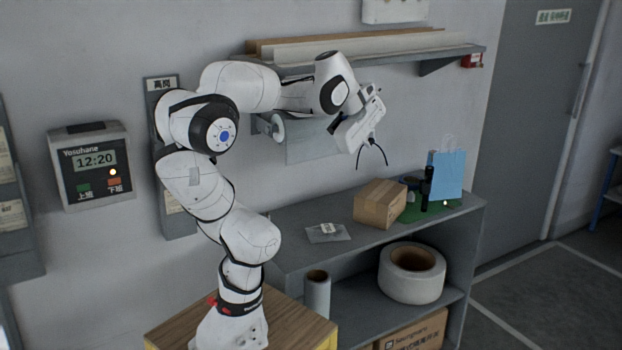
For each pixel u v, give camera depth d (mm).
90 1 1273
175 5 1394
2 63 1218
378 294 2141
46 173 1373
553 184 3147
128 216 1557
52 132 1309
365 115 1330
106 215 1515
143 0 1342
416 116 2118
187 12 1419
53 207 1418
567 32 2599
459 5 2010
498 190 2811
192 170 953
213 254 1797
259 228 1086
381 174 2134
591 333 2495
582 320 2585
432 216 1841
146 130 1484
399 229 1748
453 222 2138
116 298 1644
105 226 1527
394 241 2346
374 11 1699
